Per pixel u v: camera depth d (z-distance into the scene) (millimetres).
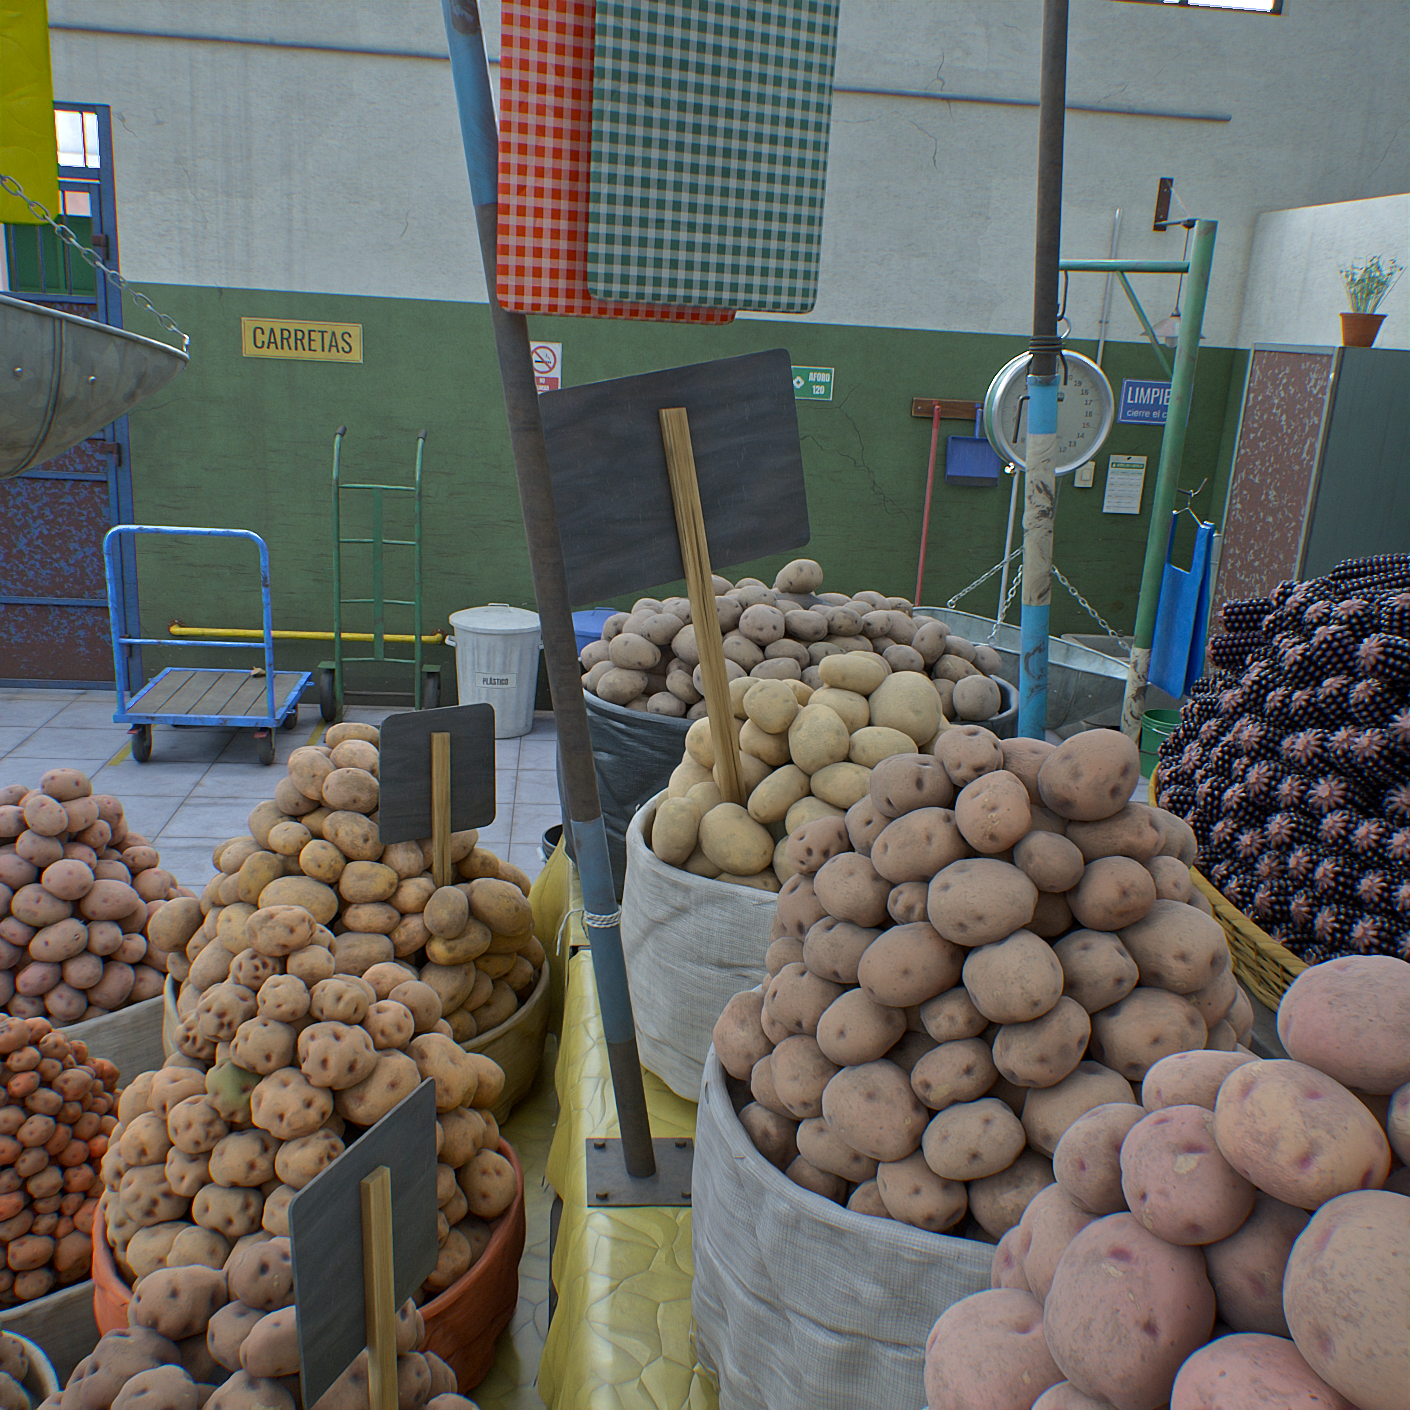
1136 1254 587
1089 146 5920
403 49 5532
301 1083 1570
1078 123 5889
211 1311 1223
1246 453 5230
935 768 1041
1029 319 6104
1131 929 987
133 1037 2605
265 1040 1579
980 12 5727
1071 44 5797
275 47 5509
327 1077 1565
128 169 5582
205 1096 1616
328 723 6010
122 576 6052
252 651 6184
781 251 1325
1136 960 983
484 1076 1818
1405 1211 515
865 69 5746
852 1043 991
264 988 1613
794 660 1990
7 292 5684
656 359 5996
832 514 6265
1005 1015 933
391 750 2093
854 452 6195
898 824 1027
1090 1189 636
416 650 5903
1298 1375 512
